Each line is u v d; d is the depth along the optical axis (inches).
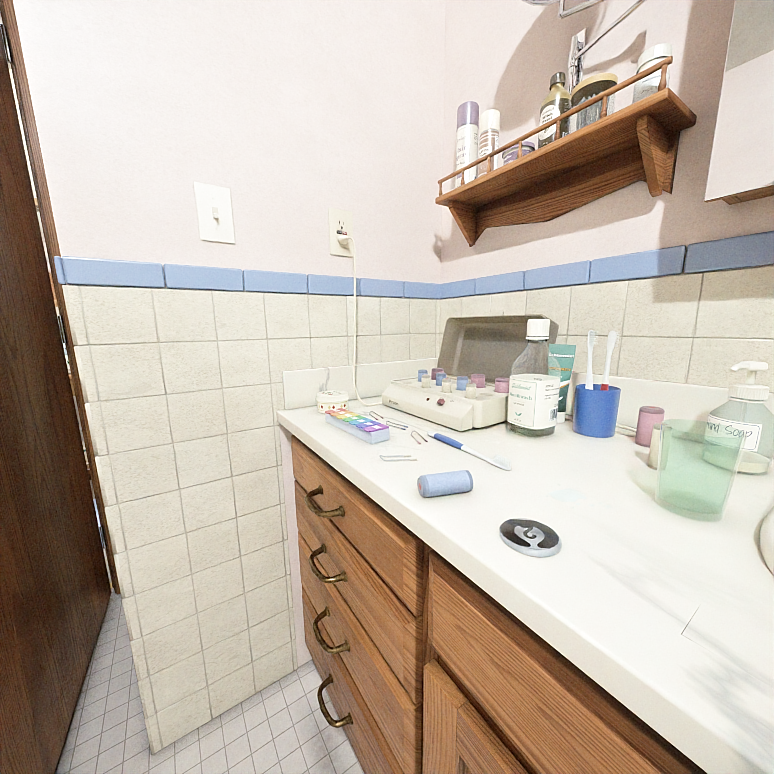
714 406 21.65
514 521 13.57
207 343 28.85
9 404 29.79
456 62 36.71
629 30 23.87
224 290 28.96
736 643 8.56
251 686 36.15
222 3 26.09
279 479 34.37
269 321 31.45
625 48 24.18
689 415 22.75
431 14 36.26
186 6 24.92
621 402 26.12
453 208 34.26
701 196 21.77
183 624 31.26
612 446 22.16
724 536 12.79
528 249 32.21
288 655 38.16
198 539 30.85
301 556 33.74
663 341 24.13
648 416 21.60
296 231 31.80
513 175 28.47
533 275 31.65
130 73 23.78
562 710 10.38
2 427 28.37
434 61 37.34
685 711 7.14
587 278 27.77
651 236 24.18
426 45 36.49
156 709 31.06
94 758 31.30
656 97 19.23
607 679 8.46
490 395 28.70
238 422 31.27
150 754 31.53
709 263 21.52
